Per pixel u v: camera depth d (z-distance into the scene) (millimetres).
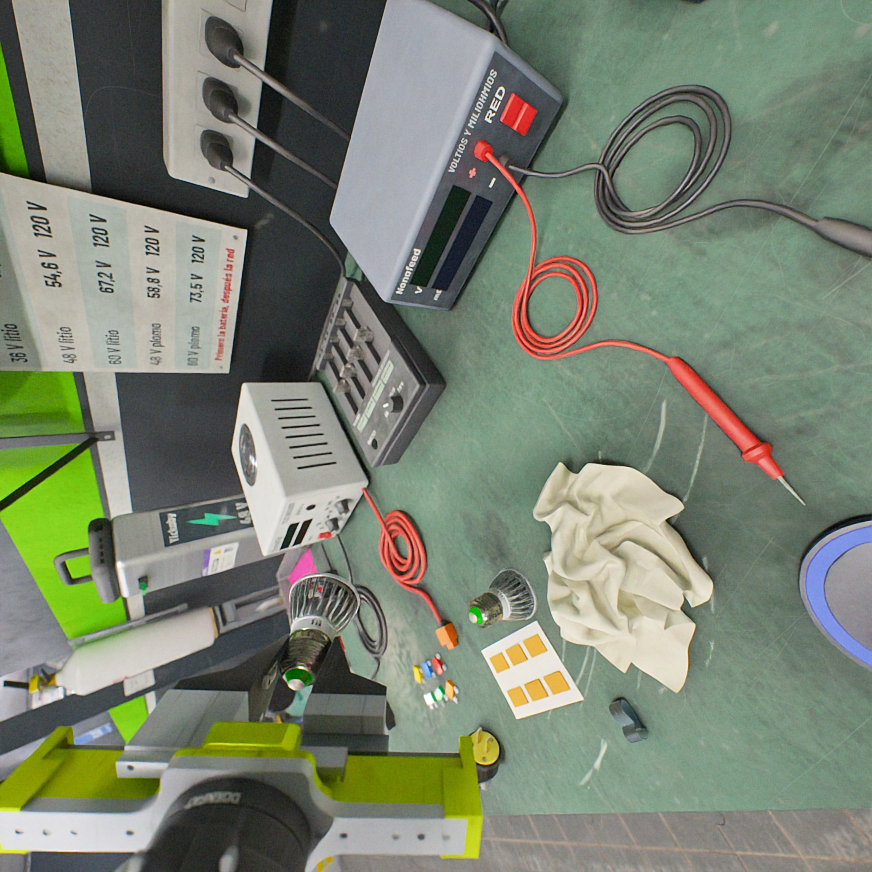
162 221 431
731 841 1011
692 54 229
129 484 751
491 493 391
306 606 250
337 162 488
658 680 281
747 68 211
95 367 522
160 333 528
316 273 592
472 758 167
